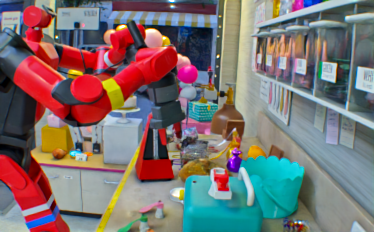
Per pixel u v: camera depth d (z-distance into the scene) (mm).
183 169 1075
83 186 2384
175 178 1135
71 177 2369
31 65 766
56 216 1131
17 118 955
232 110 1921
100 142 2650
